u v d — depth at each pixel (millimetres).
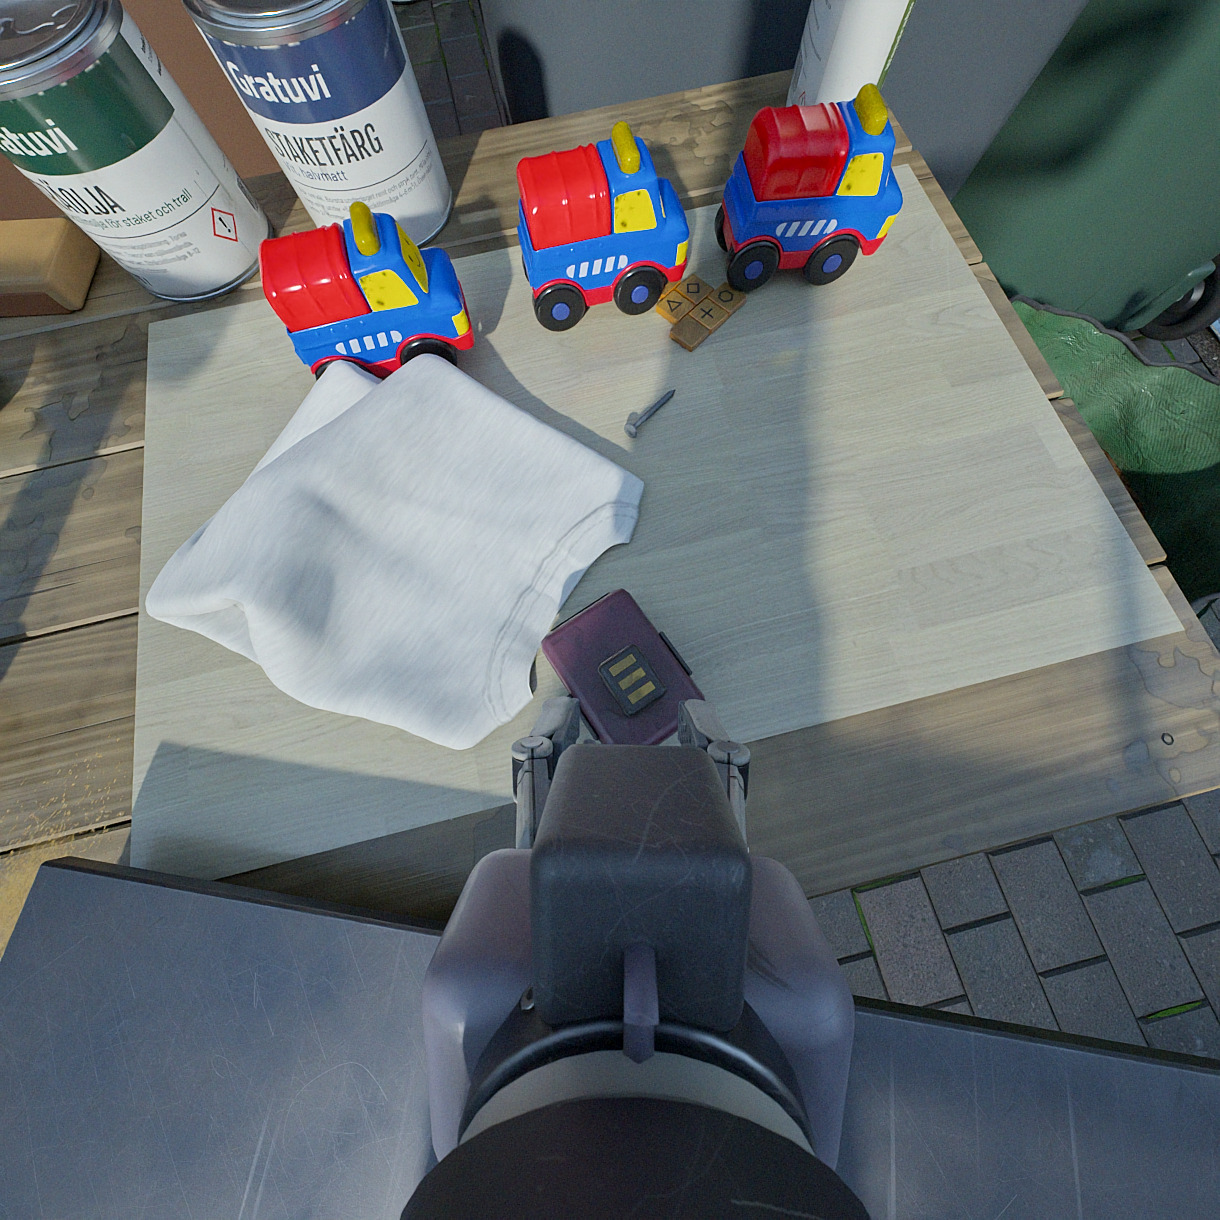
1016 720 243
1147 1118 171
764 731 242
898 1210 166
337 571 237
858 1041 180
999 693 247
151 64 258
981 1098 174
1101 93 660
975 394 293
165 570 243
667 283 317
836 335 307
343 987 189
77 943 196
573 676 220
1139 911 865
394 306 252
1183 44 589
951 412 290
